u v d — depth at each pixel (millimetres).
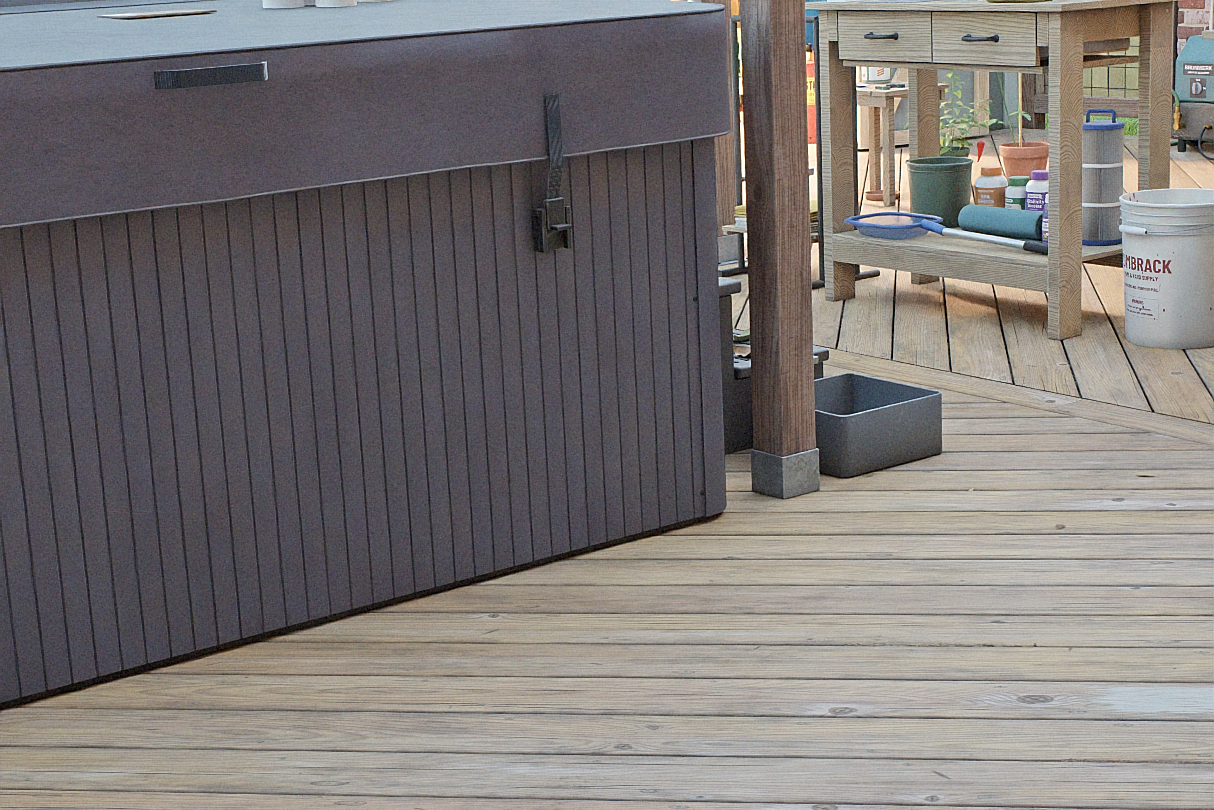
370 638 3297
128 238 3057
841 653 3131
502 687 3057
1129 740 2757
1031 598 3334
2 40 3268
